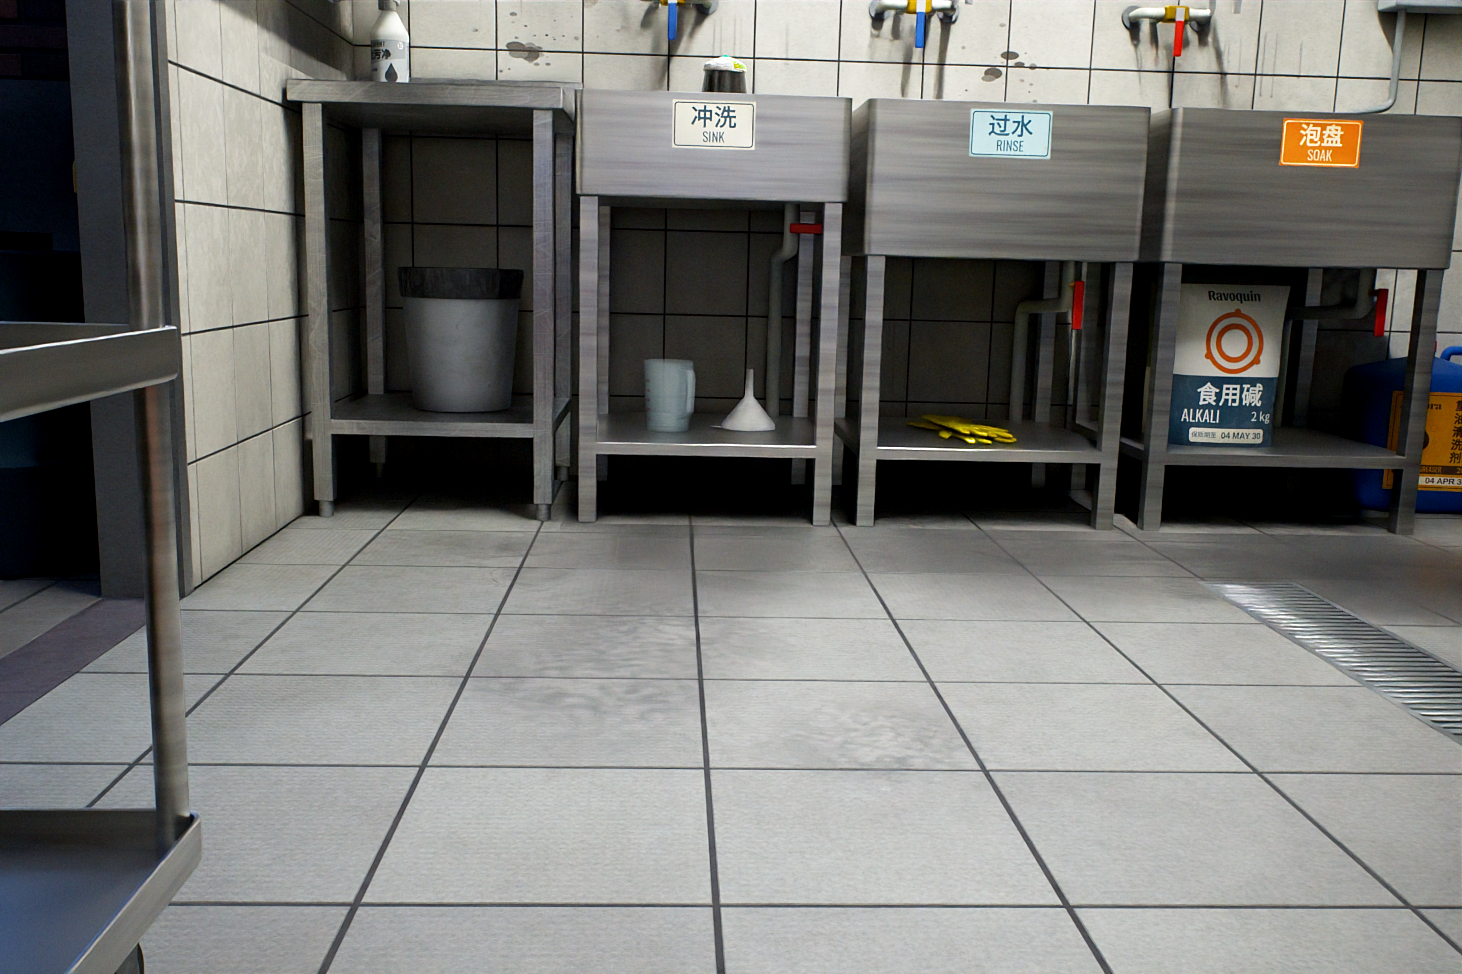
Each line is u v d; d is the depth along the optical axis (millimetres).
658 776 1369
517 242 3114
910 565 2356
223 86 2156
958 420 3006
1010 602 2115
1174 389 2815
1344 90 3134
